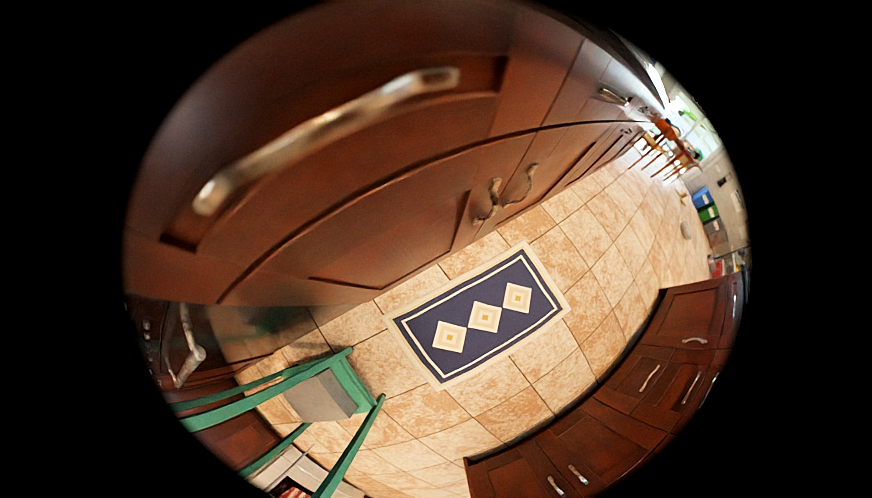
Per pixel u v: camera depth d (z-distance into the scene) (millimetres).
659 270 809
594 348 709
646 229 892
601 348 706
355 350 729
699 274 780
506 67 69
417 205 220
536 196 604
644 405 223
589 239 860
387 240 288
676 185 1137
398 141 112
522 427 605
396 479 462
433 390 685
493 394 674
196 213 52
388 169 136
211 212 63
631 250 847
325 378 504
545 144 220
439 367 708
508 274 809
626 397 357
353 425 612
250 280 139
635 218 911
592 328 739
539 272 808
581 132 224
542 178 422
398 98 69
